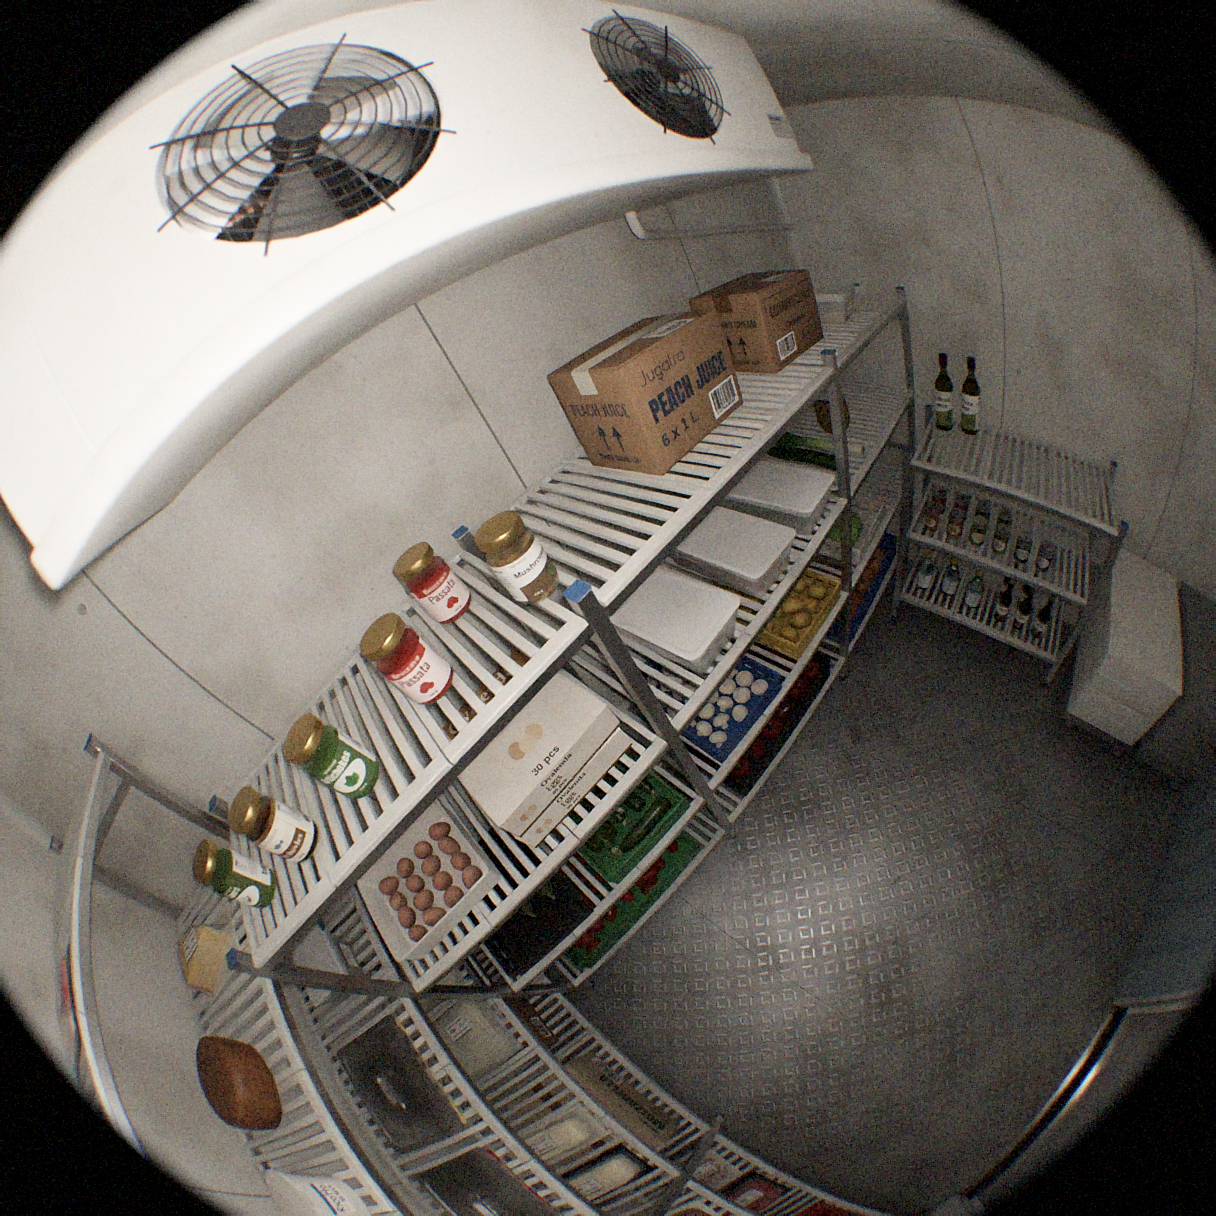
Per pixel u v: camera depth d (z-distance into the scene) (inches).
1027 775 44.54
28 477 3.59
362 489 29.10
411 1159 13.83
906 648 68.66
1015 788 44.63
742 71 10.67
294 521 26.40
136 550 18.28
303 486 25.99
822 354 33.08
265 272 6.73
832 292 37.96
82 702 16.35
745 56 9.95
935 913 40.36
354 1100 18.84
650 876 52.61
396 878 33.68
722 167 13.20
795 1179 16.20
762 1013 41.61
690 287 41.06
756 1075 34.85
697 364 28.71
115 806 18.17
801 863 54.65
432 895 31.55
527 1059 30.96
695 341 27.77
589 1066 35.46
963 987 30.58
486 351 31.01
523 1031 33.59
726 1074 36.43
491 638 41.81
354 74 5.03
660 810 44.10
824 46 8.81
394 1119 16.64
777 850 57.50
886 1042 30.72
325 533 28.33
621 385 25.71
